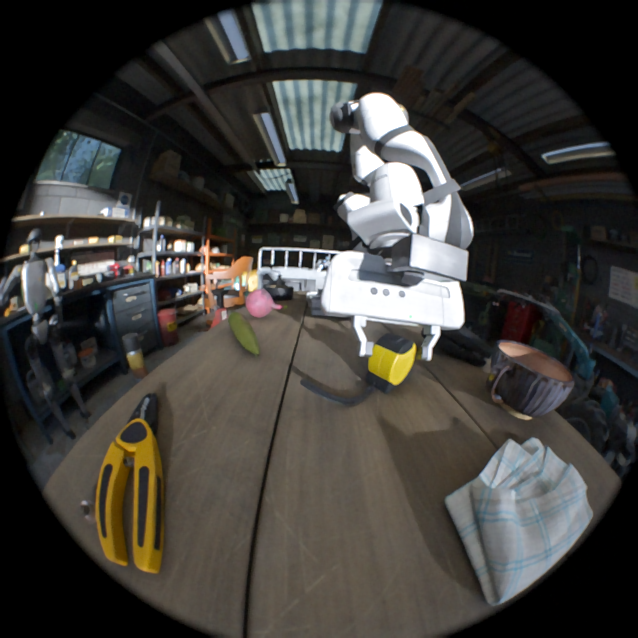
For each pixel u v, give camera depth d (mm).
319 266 3707
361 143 388
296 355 301
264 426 154
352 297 213
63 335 534
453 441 140
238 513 72
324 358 300
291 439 145
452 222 241
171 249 2132
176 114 877
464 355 311
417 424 168
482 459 110
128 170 834
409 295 220
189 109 848
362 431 161
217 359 256
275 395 201
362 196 543
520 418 148
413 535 62
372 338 407
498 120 703
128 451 70
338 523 76
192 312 2693
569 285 1154
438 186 236
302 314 548
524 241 2238
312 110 1534
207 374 215
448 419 171
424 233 158
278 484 101
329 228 5620
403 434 156
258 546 53
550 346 1479
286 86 997
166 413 134
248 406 176
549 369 159
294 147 2584
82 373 588
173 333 1803
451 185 225
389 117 207
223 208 3354
